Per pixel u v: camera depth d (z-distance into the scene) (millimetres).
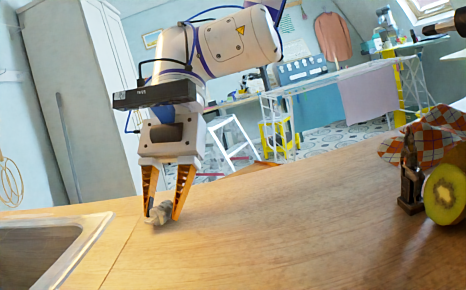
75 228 465
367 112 1145
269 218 278
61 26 1669
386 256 126
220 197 392
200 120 400
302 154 2590
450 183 100
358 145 346
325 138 2738
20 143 1532
